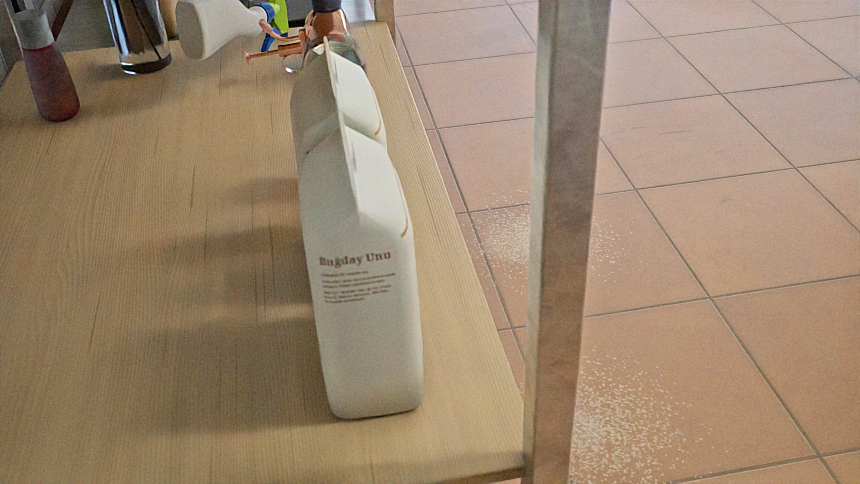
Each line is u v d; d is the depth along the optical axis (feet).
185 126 4.206
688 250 4.431
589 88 1.706
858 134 5.305
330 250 2.229
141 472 2.506
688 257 4.385
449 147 5.369
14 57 4.912
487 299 4.180
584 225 1.910
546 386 2.201
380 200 2.279
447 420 2.622
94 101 4.464
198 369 2.841
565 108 1.723
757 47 6.375
